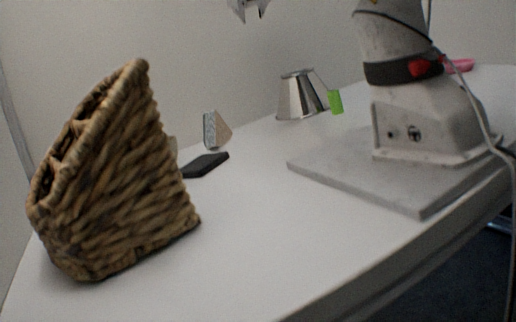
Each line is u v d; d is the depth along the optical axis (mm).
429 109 472
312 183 599
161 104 1084
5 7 830
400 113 512
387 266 368
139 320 374
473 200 414
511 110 618
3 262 551
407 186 450
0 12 826
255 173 726
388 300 394
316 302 339
